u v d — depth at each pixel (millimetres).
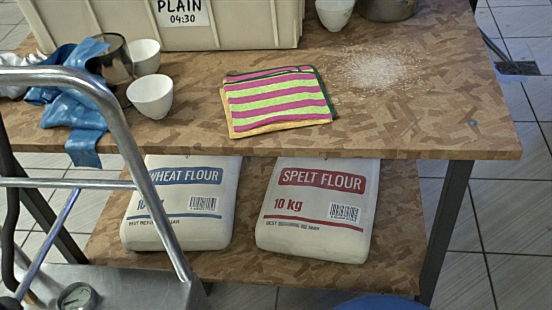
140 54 894
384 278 1088
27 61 908
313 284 1096
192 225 1145
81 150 766
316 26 960
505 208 1454
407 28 917
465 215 1452
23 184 710
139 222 1167
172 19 884
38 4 899
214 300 1335
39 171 1812
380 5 917
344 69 841
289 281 1109
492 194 1498
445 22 917
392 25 931
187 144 740
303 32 948
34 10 902
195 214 1163
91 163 803
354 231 1081
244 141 731
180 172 1269
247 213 1271
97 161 797
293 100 772
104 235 1269
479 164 1595
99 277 887
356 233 1079
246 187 1340
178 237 1145
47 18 921
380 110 749
